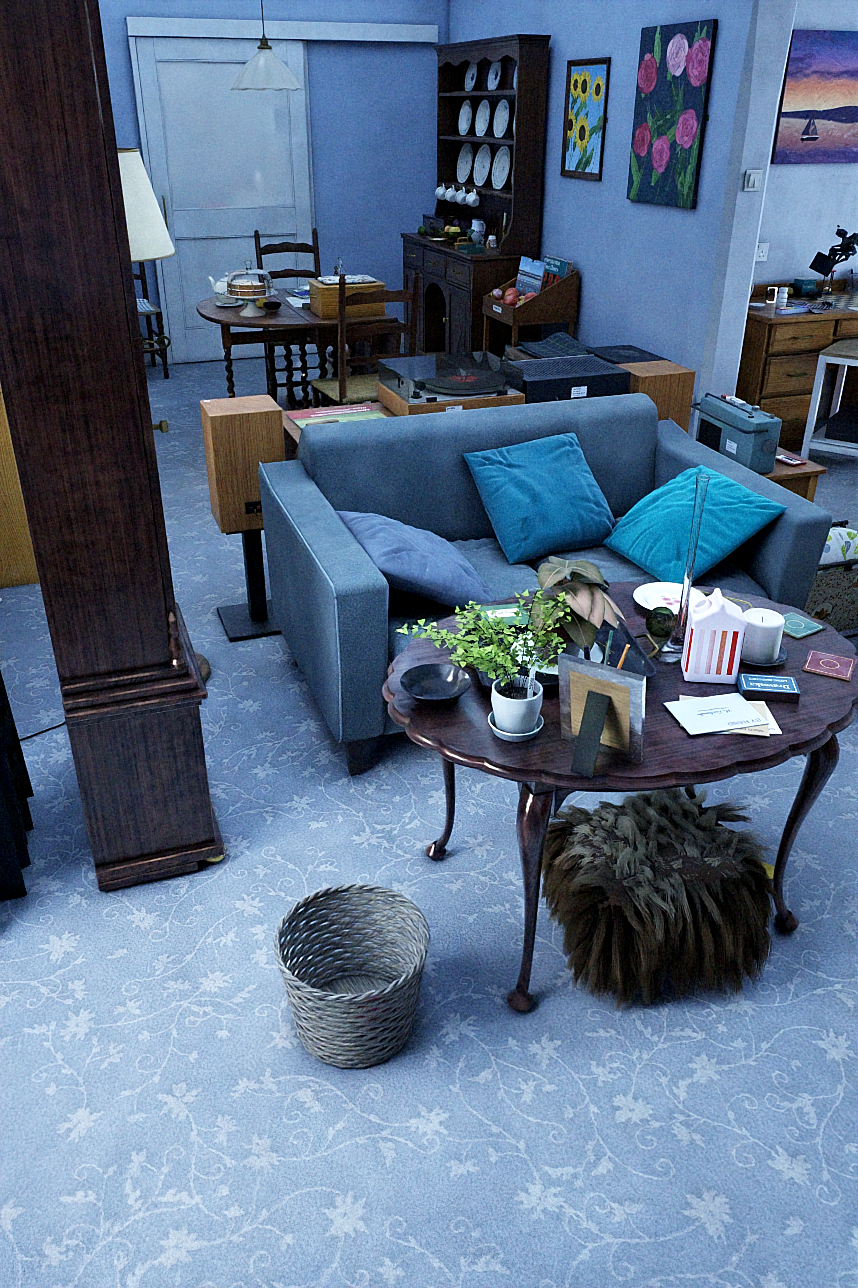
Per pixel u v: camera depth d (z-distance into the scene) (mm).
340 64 6817
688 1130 1834
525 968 2060
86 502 2008
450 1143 1811
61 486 1977
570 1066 1956
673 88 4657
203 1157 1786
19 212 1743
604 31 5160
